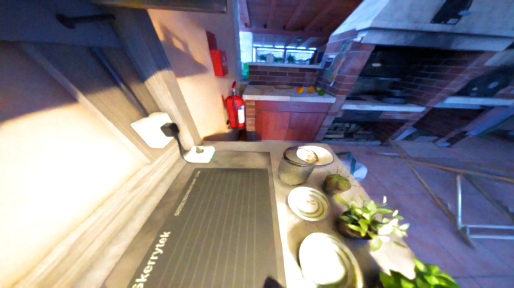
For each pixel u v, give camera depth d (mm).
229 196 325
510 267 842
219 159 440
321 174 409
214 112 900
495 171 1643
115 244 238
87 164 233
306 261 222
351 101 1574
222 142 538
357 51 1111
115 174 280
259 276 208
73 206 217
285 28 4482
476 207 1199
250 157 458
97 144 247
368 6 1166
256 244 244
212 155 446
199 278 203
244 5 2940
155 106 336
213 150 455
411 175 1516
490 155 1950
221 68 845
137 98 285
